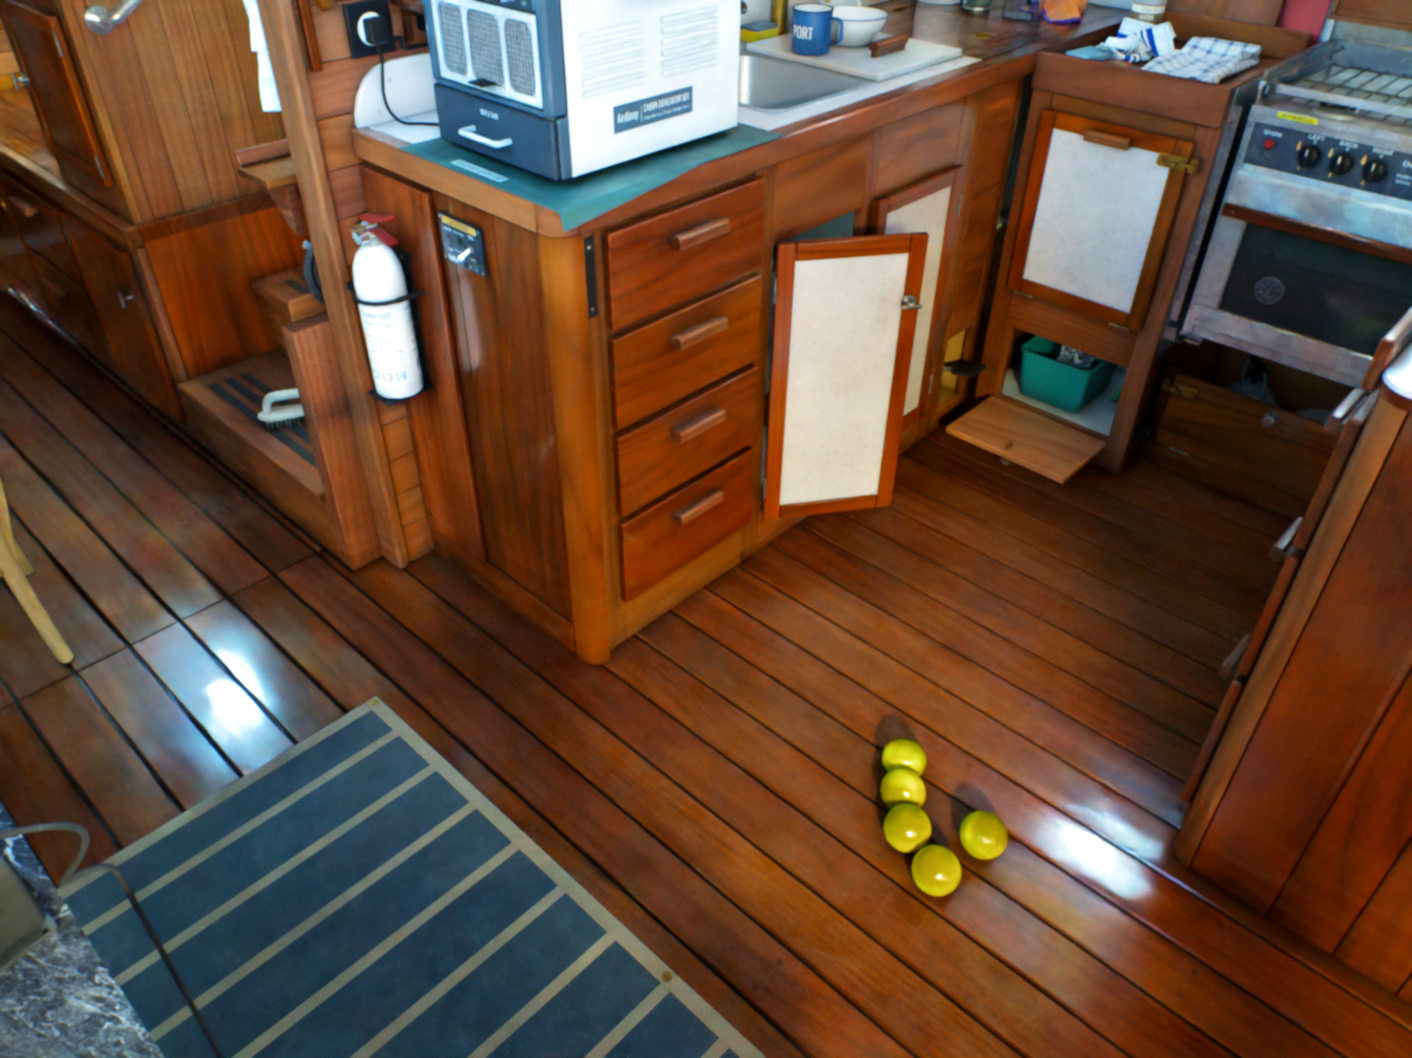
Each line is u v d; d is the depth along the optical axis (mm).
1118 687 2093
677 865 1753
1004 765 1931
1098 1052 1510
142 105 2327
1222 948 1643
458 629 2208
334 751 1936
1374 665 1377
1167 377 2591
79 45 2192
